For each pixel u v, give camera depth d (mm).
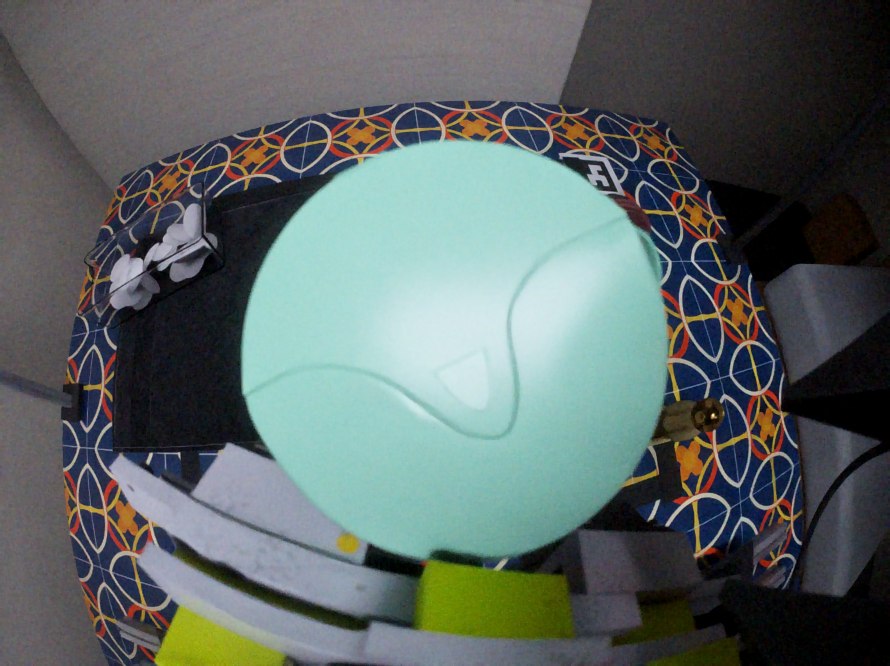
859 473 553
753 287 473
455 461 59
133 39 266
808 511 715
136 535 288
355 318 60
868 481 539
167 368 366
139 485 62
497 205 59
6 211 239
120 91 344
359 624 54
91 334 373
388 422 59
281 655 51
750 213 1641
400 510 60
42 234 361
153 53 316
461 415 59
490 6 411
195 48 352
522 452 58
